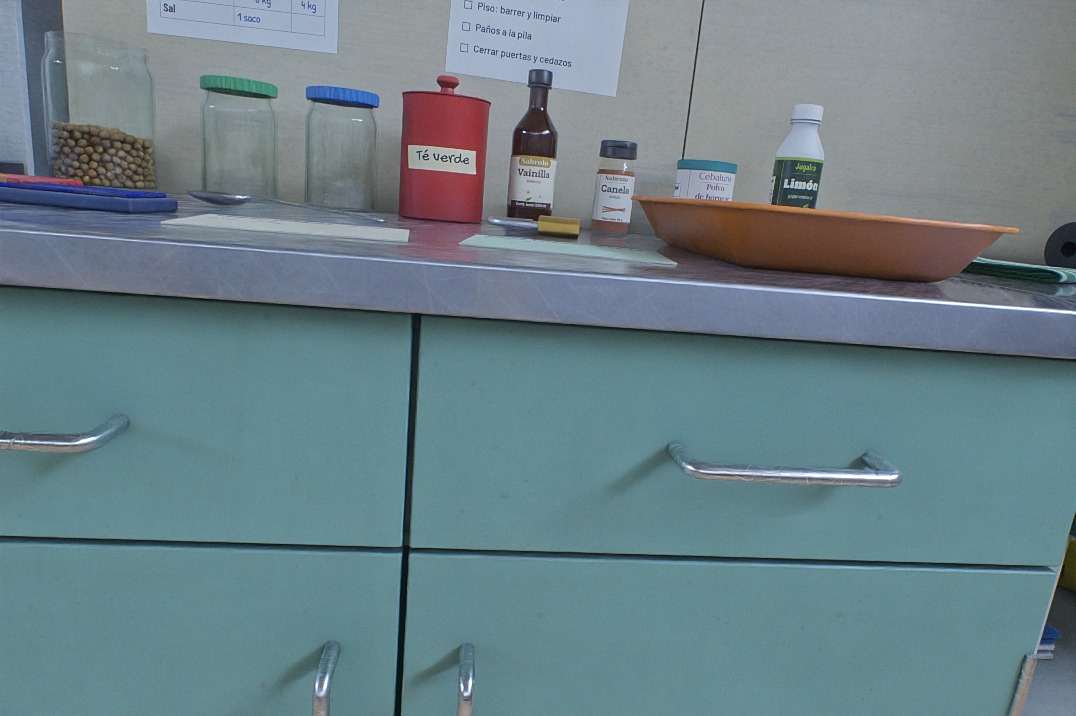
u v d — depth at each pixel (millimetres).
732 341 411
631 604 447
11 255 341
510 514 423
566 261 420
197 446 393
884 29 892
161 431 389
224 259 352
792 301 389
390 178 873
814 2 875
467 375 399
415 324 408
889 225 464
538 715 461
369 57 837
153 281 351
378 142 861
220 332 379
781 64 889
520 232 681
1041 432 448
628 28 859
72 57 804
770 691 476
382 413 399
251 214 581
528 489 420
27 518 393
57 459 386
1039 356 415
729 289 384
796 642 468
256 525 408
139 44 808
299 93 839
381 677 441
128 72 814
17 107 811
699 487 432
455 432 407
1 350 369
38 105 868
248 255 353
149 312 372
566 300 376
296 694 438
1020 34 911
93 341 373
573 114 877
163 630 418
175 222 422
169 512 400
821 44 888
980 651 486
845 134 919
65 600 407
